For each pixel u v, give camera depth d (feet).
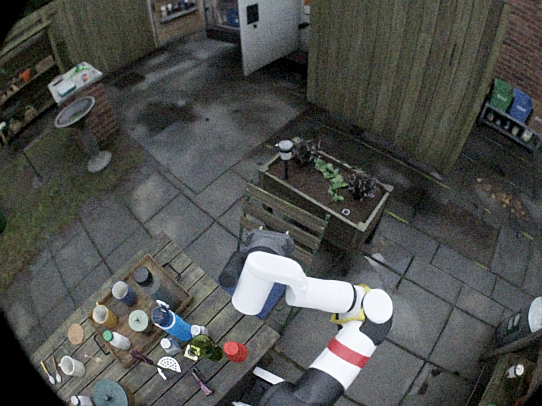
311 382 1.381
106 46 12.009
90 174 8.120
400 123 8.098
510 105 9.199
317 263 6.313
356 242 4.947
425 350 4.776
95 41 11.264
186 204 7.389
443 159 7.627
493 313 5.106
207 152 8.770
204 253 6.422
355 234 4.820
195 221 7.031
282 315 5.476
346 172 5.748
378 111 8.445
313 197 5.314
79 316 2.899
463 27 5.080
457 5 4.841
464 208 7.296
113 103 11.187
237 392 4.290
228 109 10.372
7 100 9.508
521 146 9.398
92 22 10.478
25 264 5.521
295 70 12.538
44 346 2.403
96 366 2.456
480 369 4.219
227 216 7.158
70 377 2.220
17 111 10.454
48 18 9.841
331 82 9.105
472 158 8.759
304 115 10.093
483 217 7.061
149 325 2.892
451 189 7.803
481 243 6.483
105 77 13.359
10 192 7.406
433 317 5.276
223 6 11.773
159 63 13.829
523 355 4.155
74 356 2.461
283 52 9.326
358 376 4.529
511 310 5.065
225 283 1.664
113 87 12.325
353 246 5.087
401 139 8.400
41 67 9.833
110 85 12.533
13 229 6.278
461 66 5.717
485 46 4.946
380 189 5.444
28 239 6.037
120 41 12.591
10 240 5.947
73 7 9.021
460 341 4.787
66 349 2.495
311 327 5.295
